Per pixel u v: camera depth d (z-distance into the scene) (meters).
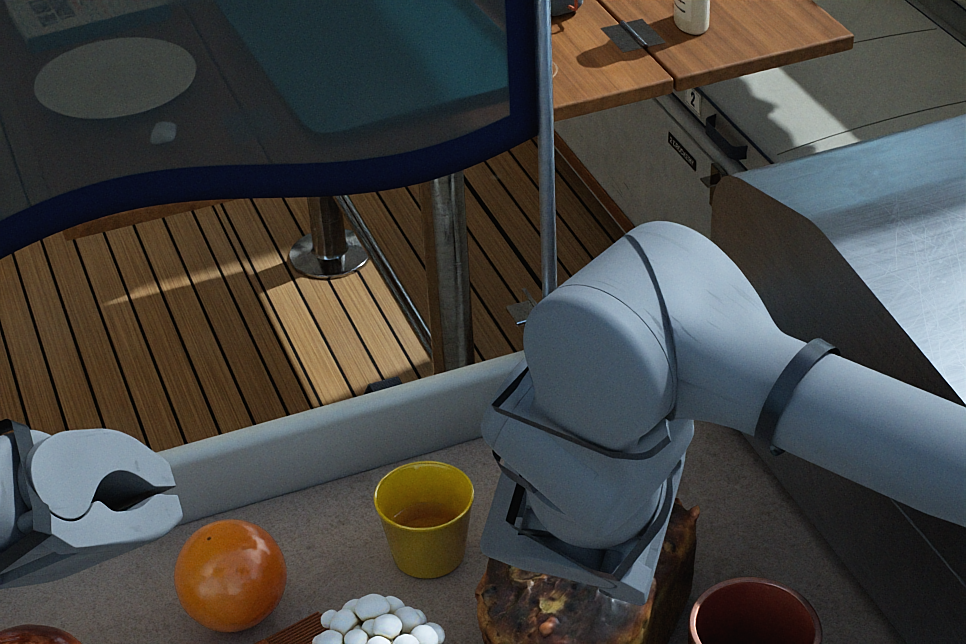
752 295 0.672
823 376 0.631
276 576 1.214
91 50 1.155
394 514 1.290
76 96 1.169
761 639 1.160
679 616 1.221
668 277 0.665
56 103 1.165
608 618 1.122
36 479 0.884
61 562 0.920
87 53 1.155
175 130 1.203
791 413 0.632
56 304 3.083
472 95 1.222
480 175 3.344
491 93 1.233
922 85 2.612
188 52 1.167
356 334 2.972
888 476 0.613
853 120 2.543
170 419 2.820
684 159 2.745
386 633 1.127
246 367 2.916
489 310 3.007
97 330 3.017
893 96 2.589
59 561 0.915
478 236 3.184
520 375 0.721
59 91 1.161
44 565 0.919
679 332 0.653
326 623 1.168
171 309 3.054
